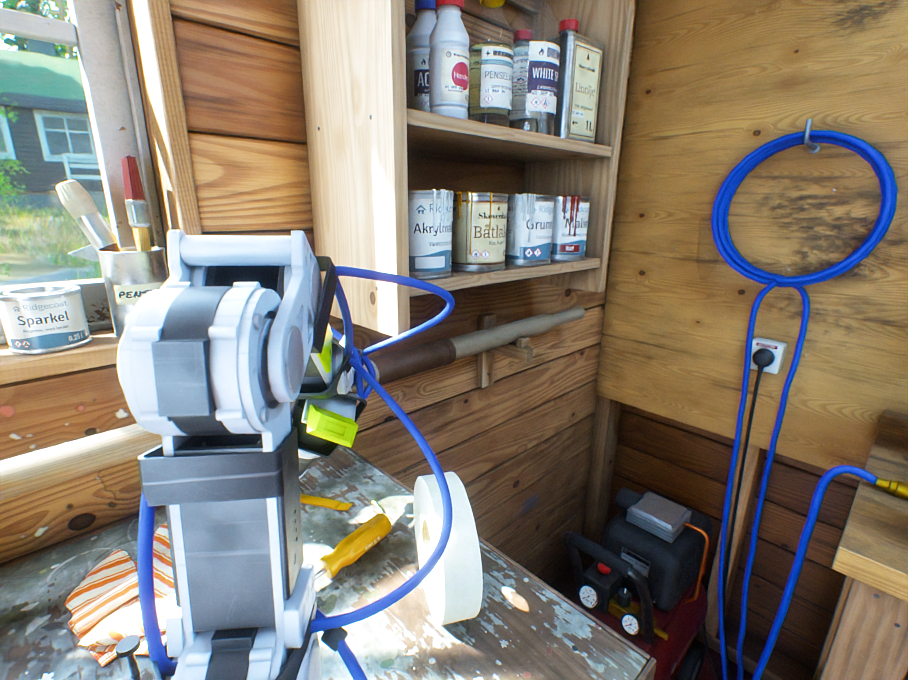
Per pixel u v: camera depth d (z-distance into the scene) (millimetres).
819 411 1084
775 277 1037
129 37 582
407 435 961
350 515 634
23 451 534
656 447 1516
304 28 626
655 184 1252
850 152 957
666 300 1292
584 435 1534
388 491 688
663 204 1247
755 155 1023
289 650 275
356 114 579
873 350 992
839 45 938
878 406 1004
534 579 530
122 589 477
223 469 245
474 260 717
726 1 1059
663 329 1313
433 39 604
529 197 767
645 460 1554
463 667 427
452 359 856
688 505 1478
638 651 445
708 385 1254
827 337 1046
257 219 657
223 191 618
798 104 1003
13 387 516
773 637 886
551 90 744
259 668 253
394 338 491
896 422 934
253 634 262
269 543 256
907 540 599
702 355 1250
